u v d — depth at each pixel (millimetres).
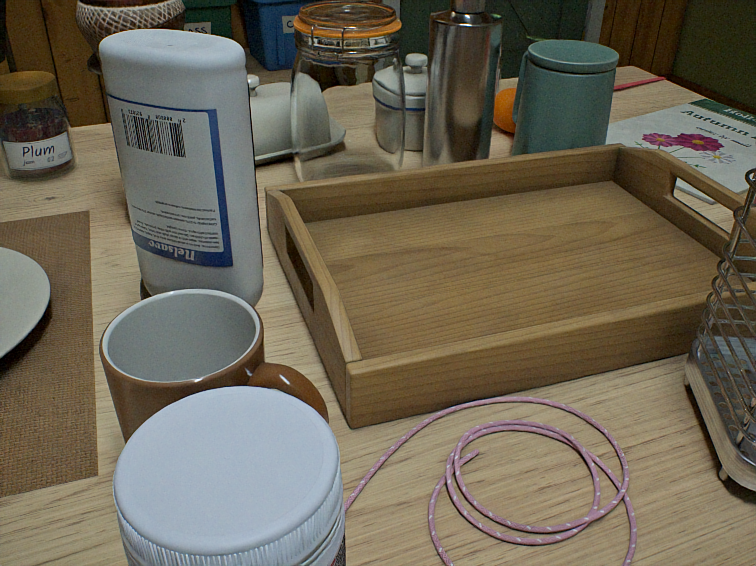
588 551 362
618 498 383
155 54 344
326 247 597
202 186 376
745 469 380
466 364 433
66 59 2441
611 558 359
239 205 388
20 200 681
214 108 354
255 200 402
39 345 491
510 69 3117
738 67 3086
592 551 362
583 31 3147
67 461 405
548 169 688
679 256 595
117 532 367
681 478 404
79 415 437
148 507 233
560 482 400
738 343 469
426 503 386
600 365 475
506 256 590
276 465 250
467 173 660
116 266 584
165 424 265
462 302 533
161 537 223
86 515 375
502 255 591
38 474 397
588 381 473
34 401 443
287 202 549
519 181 684
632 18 3212
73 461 405
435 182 654
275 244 602
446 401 445
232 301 380
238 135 370
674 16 3292
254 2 2294
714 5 3140
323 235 615
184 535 224
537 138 708
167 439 259
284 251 562
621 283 559
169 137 364
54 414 435
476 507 382
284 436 261
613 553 361
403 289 546
